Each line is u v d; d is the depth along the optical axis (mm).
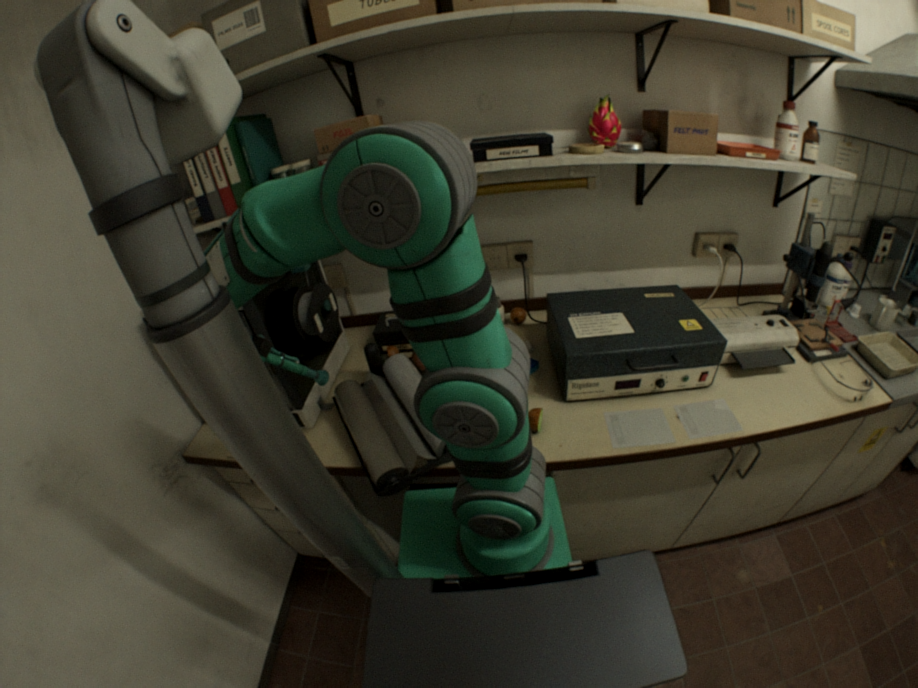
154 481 784
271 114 904
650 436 737
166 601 703
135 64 96
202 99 138
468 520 431
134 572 636
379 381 930
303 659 1066
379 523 1198
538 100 856
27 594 343
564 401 877
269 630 1091
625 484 868
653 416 781
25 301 465
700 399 790
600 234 1073
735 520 1029
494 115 893
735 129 806
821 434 734
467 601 219
